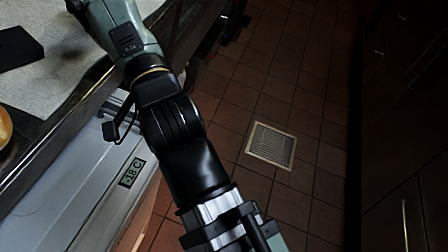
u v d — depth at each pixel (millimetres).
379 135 1633
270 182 1679
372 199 1448
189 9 1060
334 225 1615
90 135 740
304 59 2494
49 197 630
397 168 1359
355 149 2003
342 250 1539
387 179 1398
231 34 2267
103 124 457
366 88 2063
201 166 389
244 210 344
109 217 600
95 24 442
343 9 3234
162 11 726
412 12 1866
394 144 1461
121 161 719
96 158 707
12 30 532
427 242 1034
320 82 2356
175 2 771
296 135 1948
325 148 1941
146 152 708
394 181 1341
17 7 606
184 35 991
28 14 602
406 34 1821
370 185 1515
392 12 2179
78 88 527
